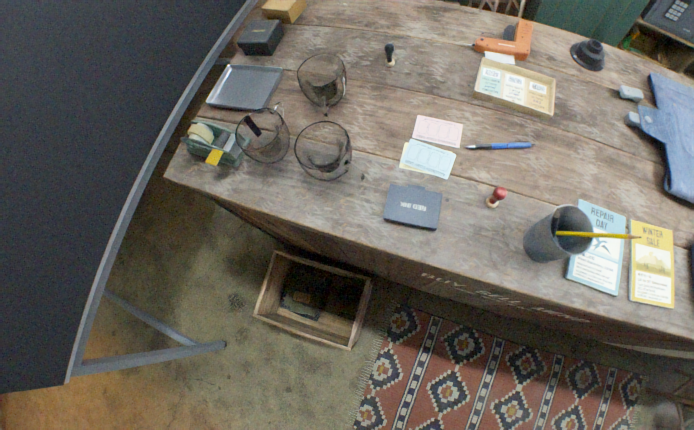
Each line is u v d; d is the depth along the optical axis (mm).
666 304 350
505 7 1741
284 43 660
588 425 965
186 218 1594
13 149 358
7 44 296
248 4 890
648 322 354
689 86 445
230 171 553
